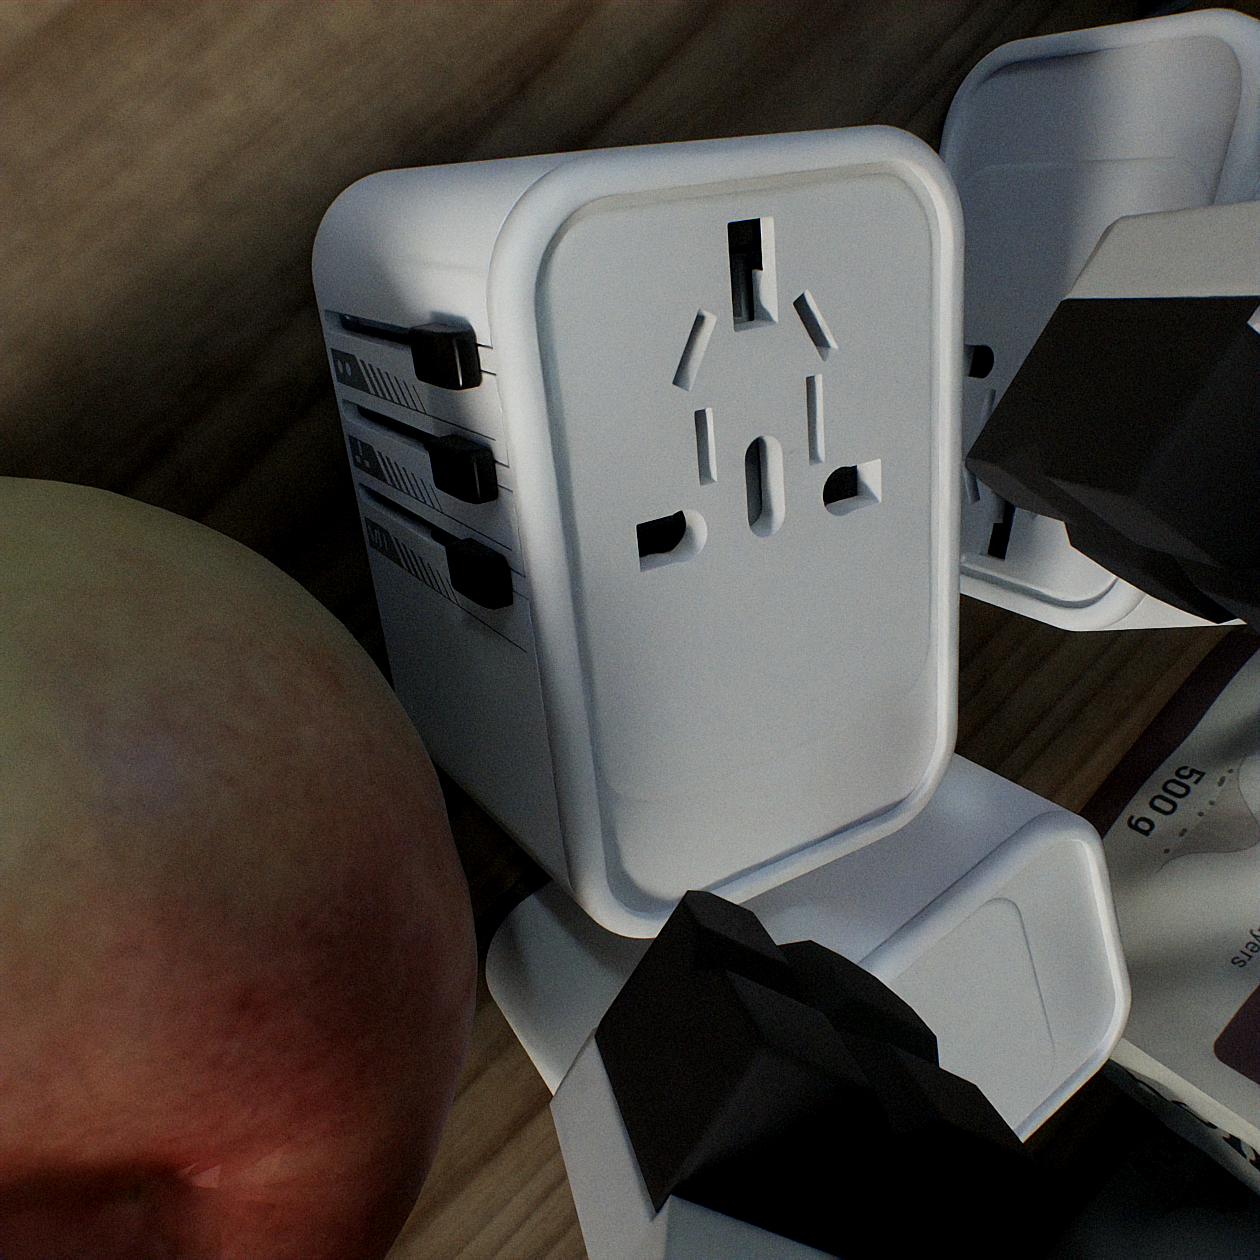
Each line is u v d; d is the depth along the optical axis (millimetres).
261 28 125
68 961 73
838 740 130
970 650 214
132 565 88
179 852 77
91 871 74
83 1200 79
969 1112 60
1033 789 236
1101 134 153
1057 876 159
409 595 137
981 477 66
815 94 162
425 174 118
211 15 123
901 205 112
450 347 98
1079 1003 172
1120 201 151
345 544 147
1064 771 240
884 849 160
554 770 112
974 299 171
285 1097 83
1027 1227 285
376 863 89
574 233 96
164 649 83
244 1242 84
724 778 122
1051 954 164
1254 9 202
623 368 102
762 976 64
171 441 133
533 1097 191
